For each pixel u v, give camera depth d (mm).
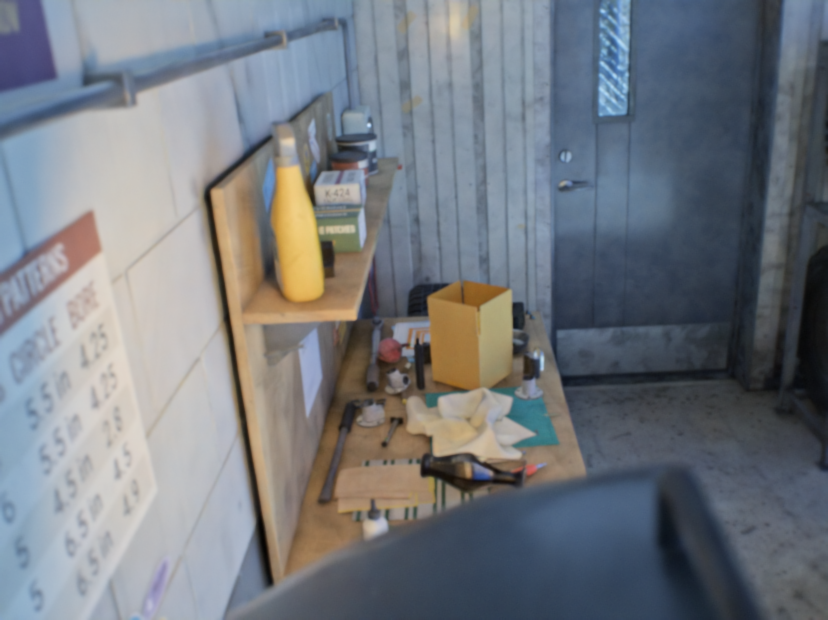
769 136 3435
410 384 2166
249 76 1555
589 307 3950
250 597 1394
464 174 3515
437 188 3540
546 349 2323
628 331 3991
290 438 1593
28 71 733
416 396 2009
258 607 495
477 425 1915
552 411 1986
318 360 1937
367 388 2140
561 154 3665
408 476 1732
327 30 2487
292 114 1958
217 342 1278
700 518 337
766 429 3549
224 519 1269
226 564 1267
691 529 335
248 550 1400
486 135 3452
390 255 3661
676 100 3582
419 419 1908
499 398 2010
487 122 3432
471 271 3679
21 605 680
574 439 1859
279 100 1816
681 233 3805
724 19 3454
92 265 847
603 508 443
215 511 1226
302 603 464
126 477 906
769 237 3590
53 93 785
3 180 689
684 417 3688
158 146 1060
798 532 2885
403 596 428
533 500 463
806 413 3422
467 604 401
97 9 891
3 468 665
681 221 3783
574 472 1733
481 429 1871
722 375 4039
